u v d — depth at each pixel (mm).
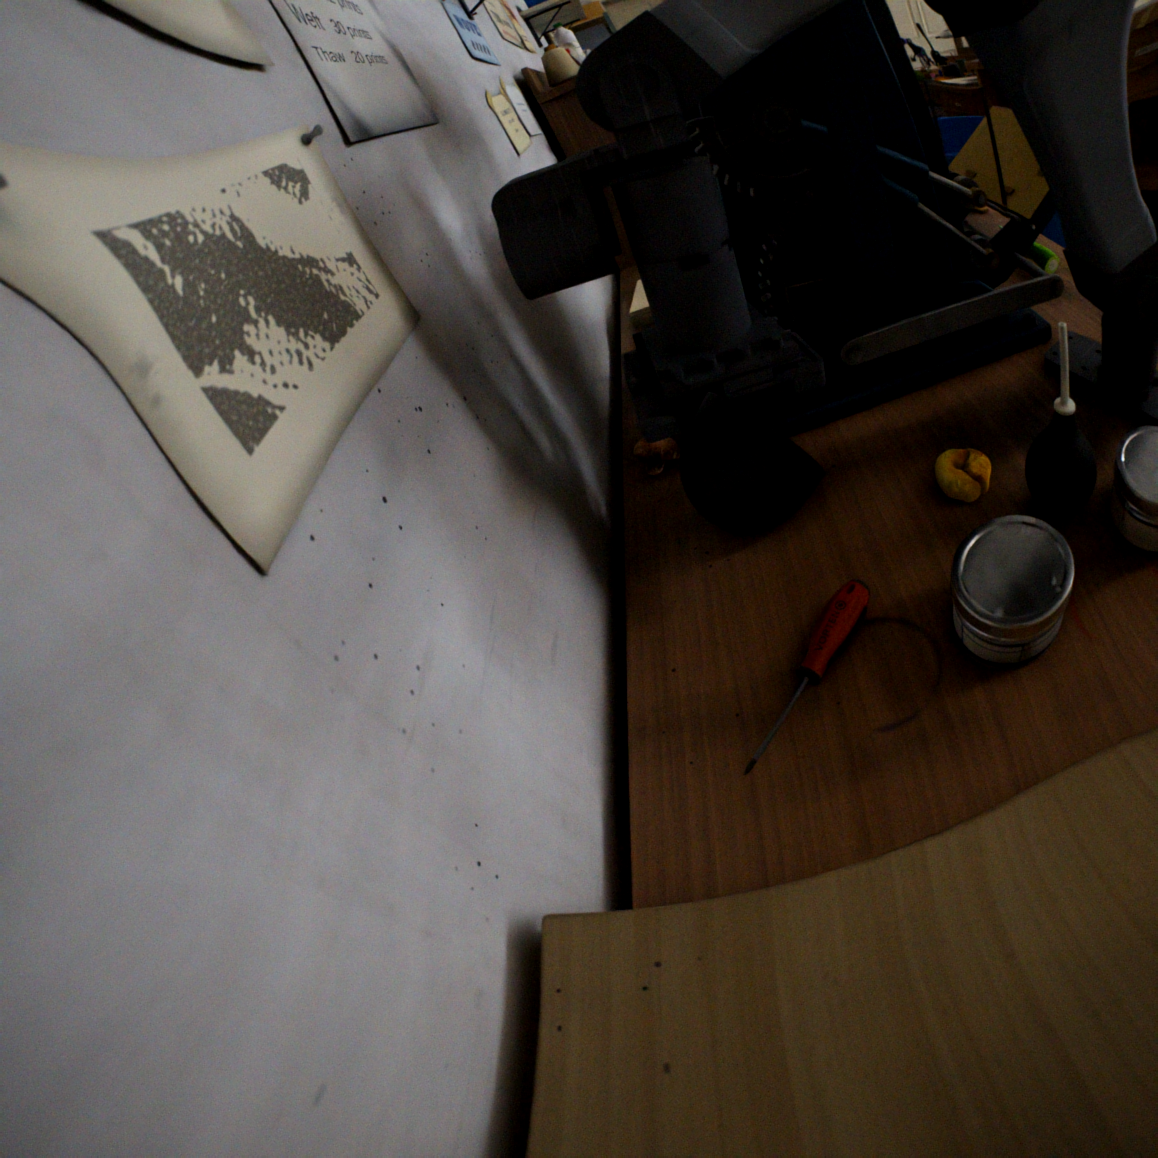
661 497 557
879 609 368
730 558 462
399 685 219
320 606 193
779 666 369
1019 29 215
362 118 319
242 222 191
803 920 161
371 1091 116
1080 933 120
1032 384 453
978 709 281
